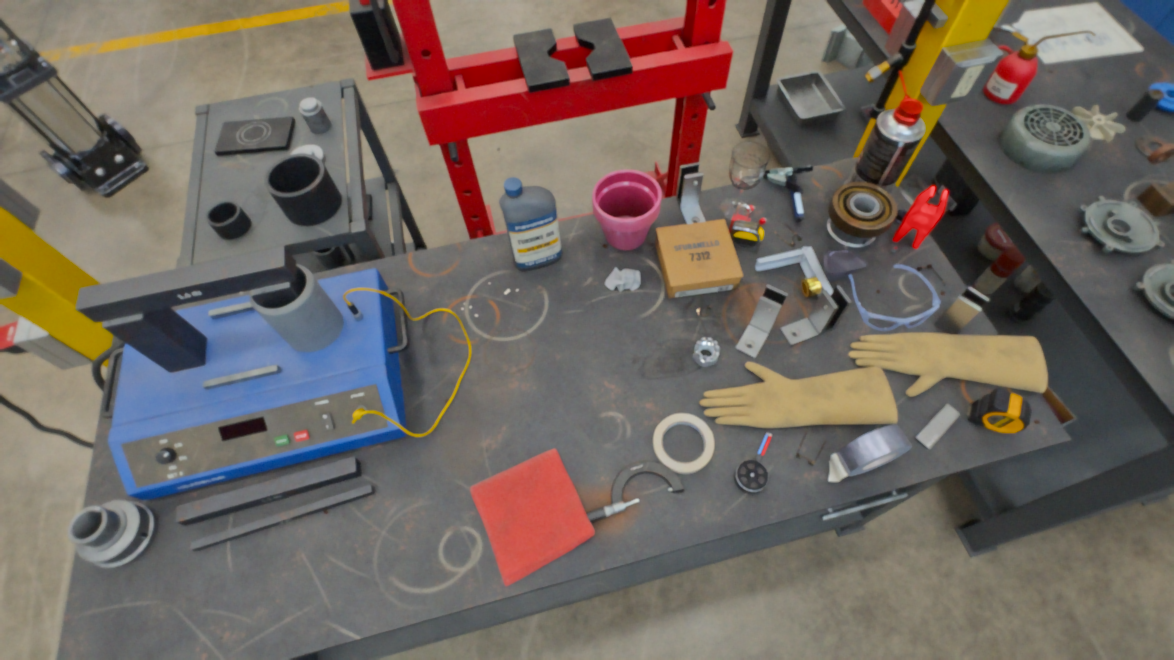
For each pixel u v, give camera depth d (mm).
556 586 1580
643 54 1699
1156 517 1826
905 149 1173
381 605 942
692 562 1603
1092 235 1252
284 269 902
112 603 952
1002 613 1704
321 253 1752
